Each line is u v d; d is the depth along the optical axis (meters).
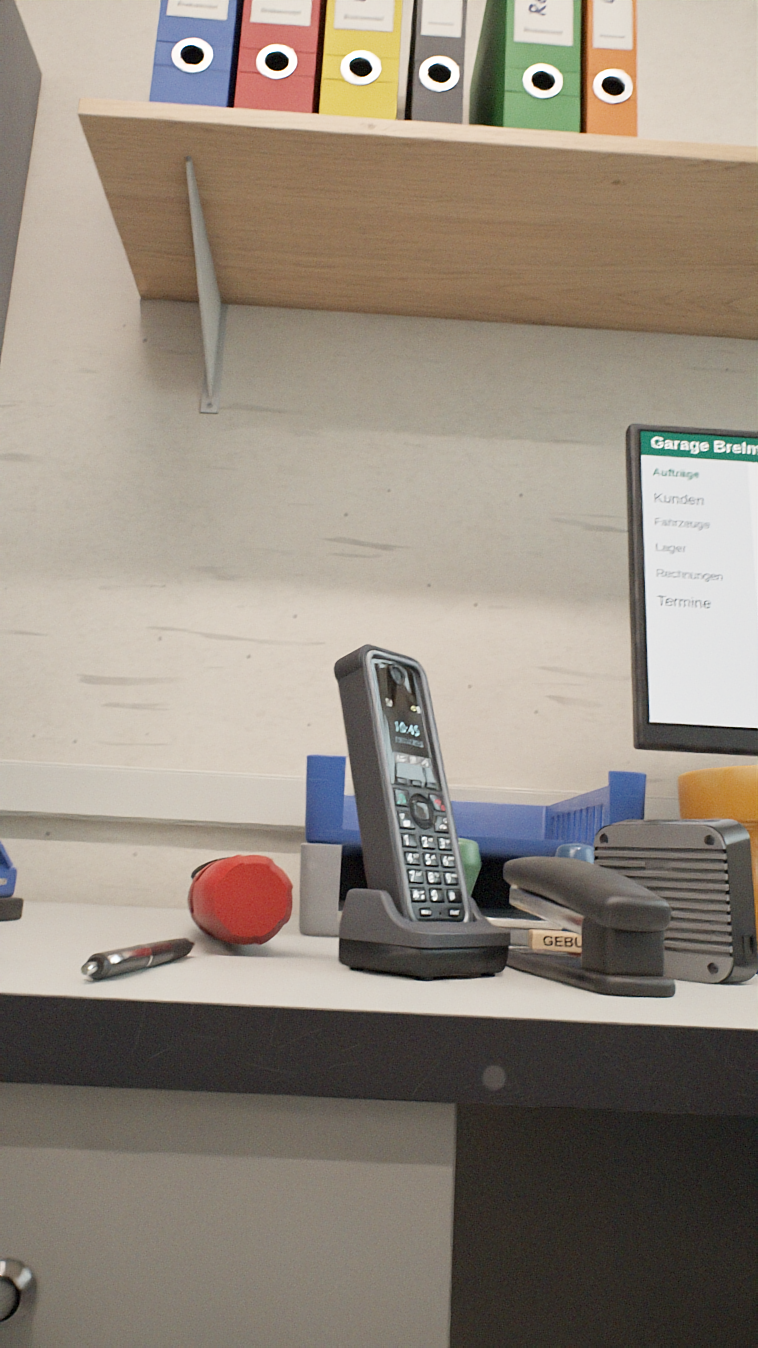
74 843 1.062
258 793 1.061
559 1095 0.316
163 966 0.425
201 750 1.089
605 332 1.218
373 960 0.436
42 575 1.125
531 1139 0.865
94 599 1.121
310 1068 0.315
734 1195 0.862
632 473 0.921
